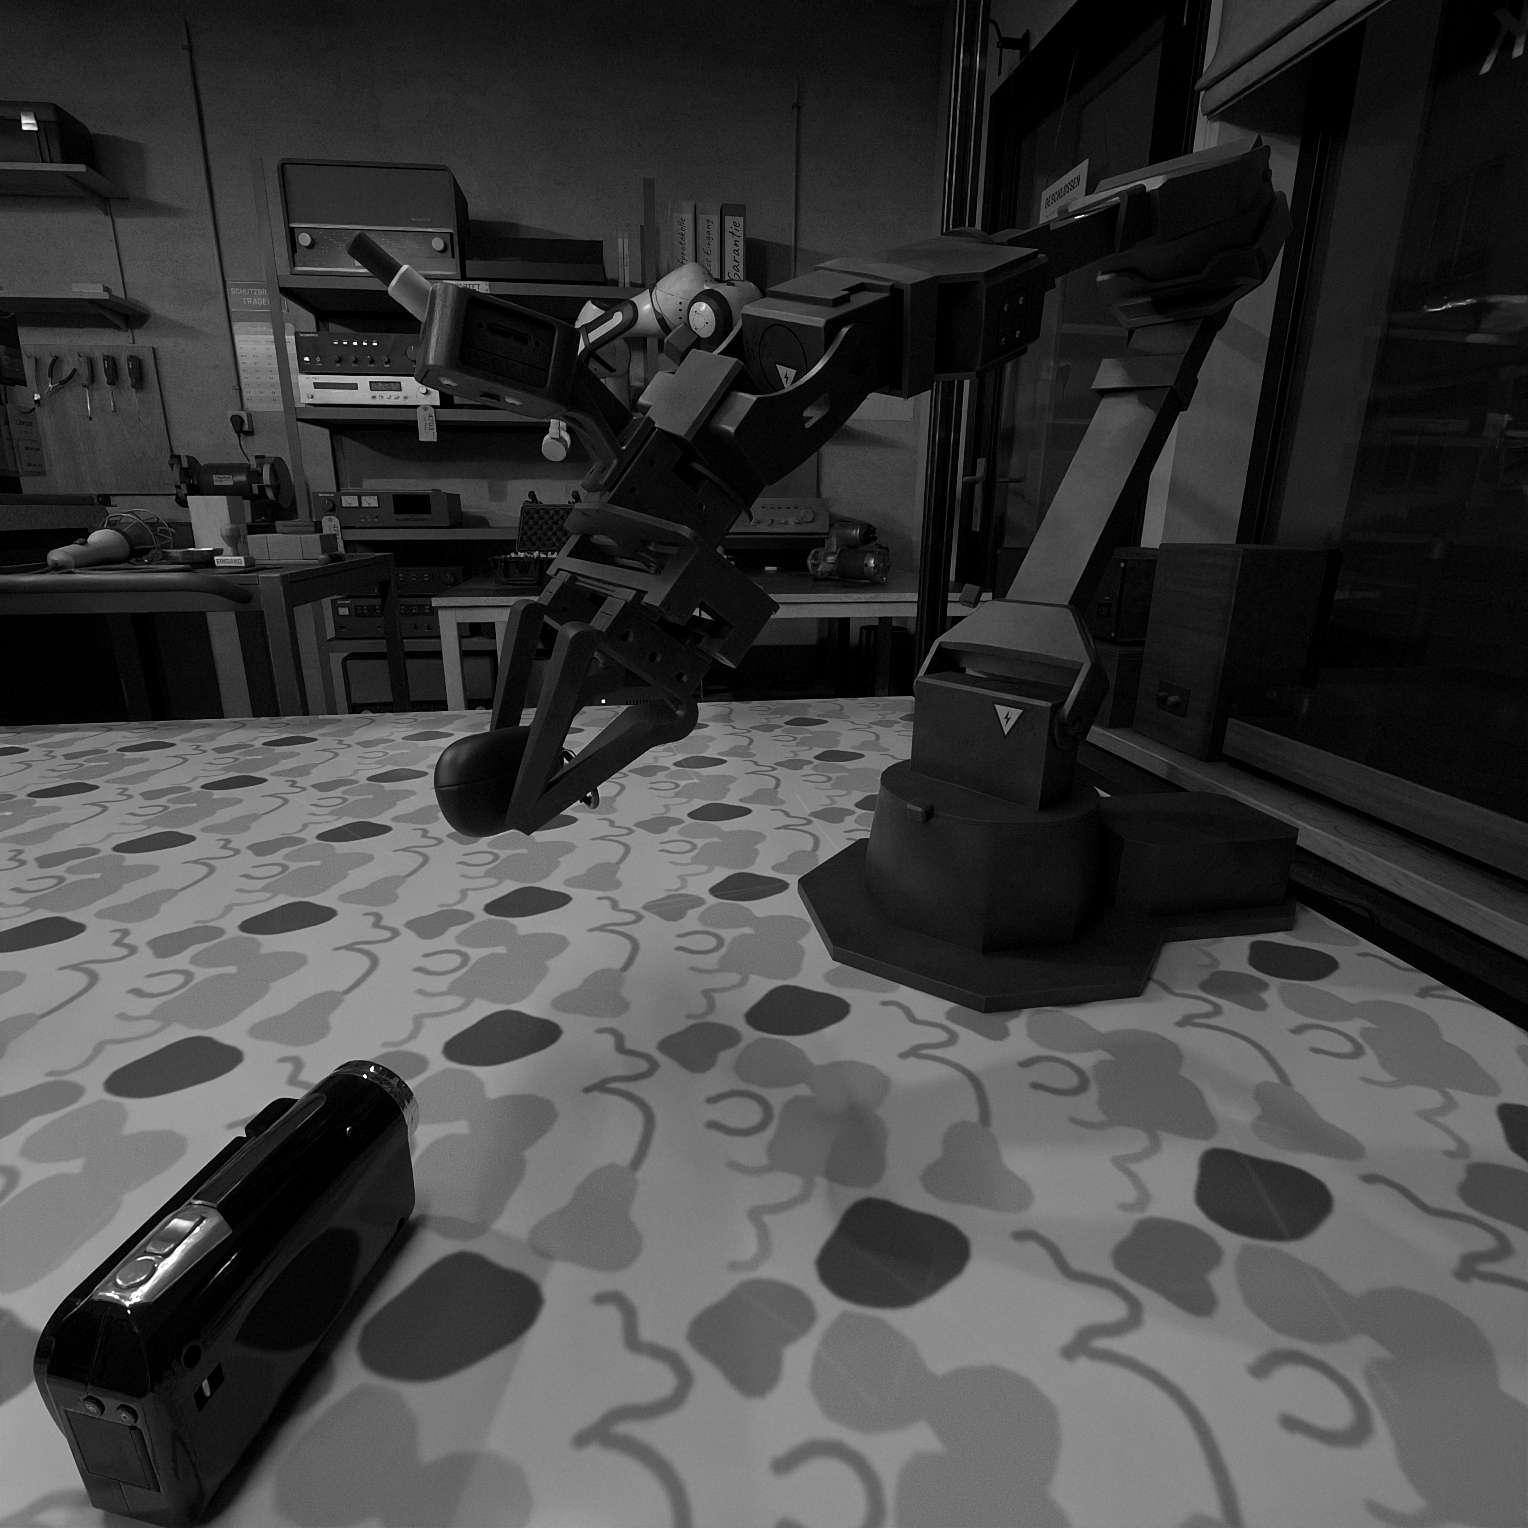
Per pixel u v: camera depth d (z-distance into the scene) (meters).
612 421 0.295
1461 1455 0.207
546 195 2.902
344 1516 0.195
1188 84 1.681
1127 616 1.331
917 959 0.428
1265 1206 0.286
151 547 1.333
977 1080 0.351
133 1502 0.188
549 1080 0.349
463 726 0.919
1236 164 0.400
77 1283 0.253
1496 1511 0.195
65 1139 0.312
